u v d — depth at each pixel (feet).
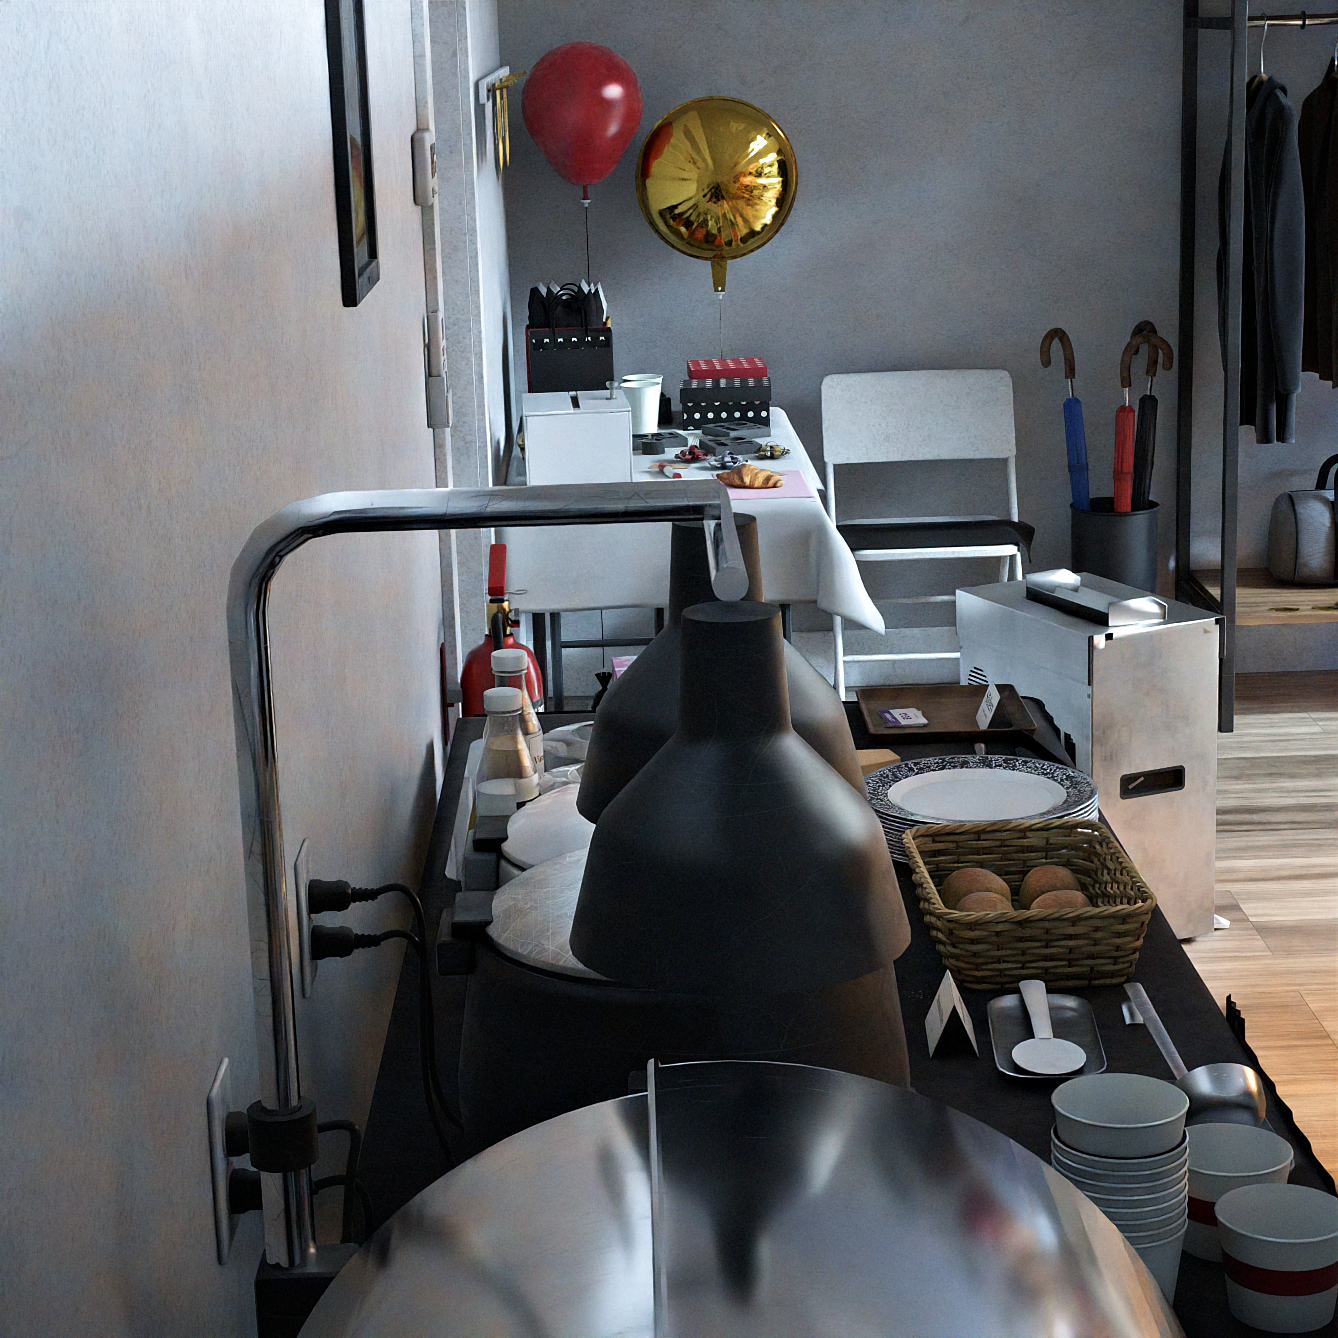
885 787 9.960
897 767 10.155
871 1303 3.210
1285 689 21.665
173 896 5.301
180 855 5.397
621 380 21.610
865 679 22.176
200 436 5.829
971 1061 7.928
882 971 6.461
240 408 6.438
